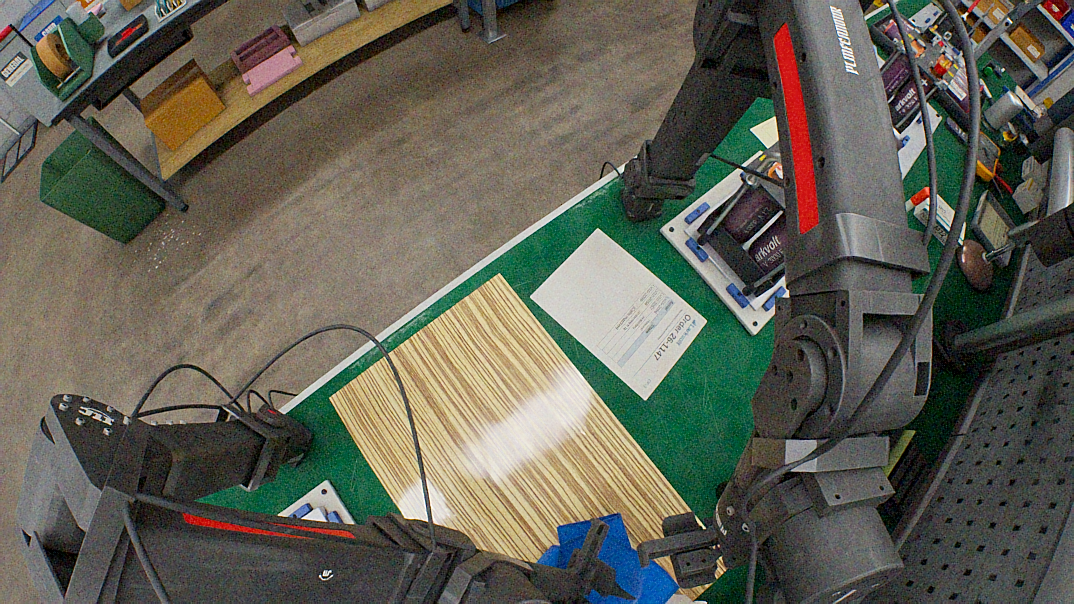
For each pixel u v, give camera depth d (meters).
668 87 1.769
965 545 0.319
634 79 1.780
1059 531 0.209
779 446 0.169
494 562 0.301
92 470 0.114
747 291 0.535
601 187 0.619
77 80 0.820
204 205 1.567
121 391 1.281
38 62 0.711
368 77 1.792
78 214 1.192
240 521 0.150
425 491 0.280
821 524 0.150
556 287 0.566
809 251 0.171
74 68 0.804
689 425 0.506
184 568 0.135
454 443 0.498
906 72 0.561
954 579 0.296
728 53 0.241
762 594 0.195
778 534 0.167
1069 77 0.823
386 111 1.711
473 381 0.524
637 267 0.576
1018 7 0.607
